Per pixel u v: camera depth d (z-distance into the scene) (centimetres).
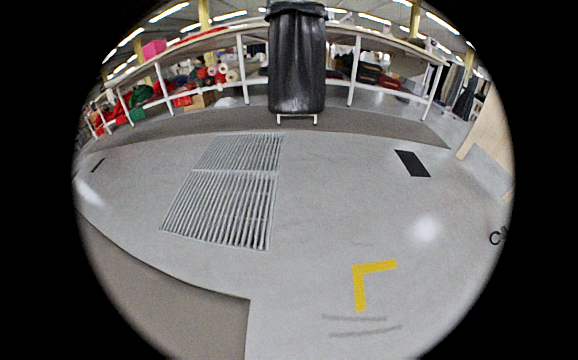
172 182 76.3
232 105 165.3
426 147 105.7
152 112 211.5
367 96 204.9
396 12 636.3
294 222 61.1
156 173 82.2
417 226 55.7
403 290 37.3
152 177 79.4
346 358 23.2
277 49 79.8
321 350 26.5
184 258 46.8
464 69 125.0
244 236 56.5
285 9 58.6
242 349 25.7
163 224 57.1
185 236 53.9
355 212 63.7
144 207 61.9
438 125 154.7
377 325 30.2
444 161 92.3
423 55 93.5
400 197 68.4
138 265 38.8
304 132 112.0
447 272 36.7
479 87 178.9
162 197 67.9
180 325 27.1
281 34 70.3
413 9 181.0
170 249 48.3
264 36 156.7
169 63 193.6
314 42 74.1
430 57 91.7
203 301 35.9
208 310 33.9
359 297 38.7
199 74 123.8
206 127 124.3
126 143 124.4
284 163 86.9
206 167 85.5
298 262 49.4
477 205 57.8
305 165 85.6
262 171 82.6
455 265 37.5
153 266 41.1
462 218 53.8
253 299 39.4
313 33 69.5
